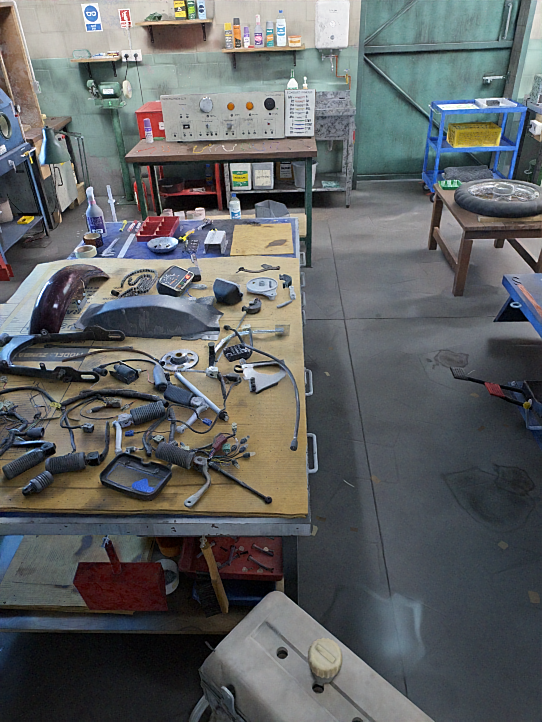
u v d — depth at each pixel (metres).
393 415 2.645
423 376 2.899
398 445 2.471
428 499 2.206
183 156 3.607
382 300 3.615
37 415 1.579
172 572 1.757
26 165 4.476
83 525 1.279
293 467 1.382
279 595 1.246
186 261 2.474
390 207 5.123
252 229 2.797
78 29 4.875
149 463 1.387
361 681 1.098
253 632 1.175
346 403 2.733
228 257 2.493
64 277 2.047
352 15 4.749
